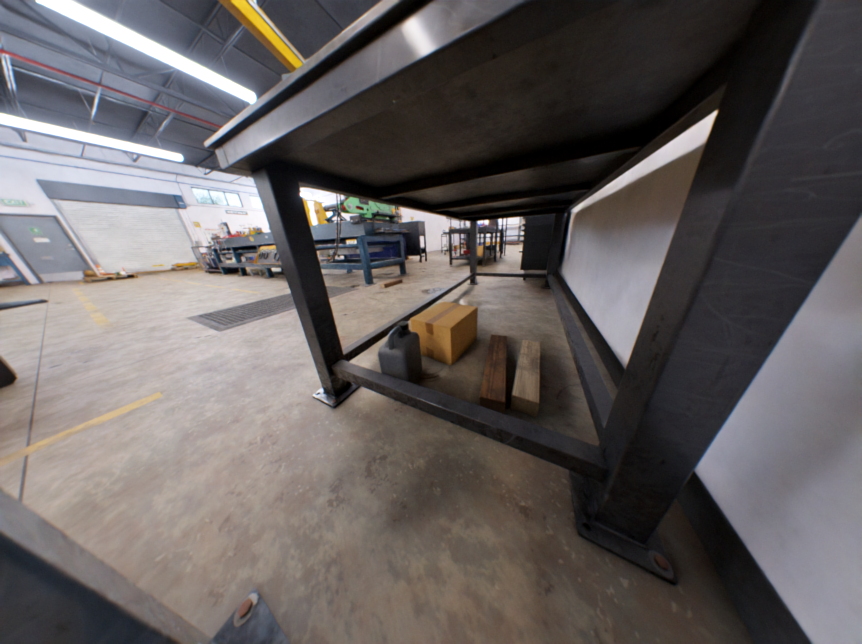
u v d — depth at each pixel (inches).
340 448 23.68
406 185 35.13
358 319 64.57
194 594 14.09
